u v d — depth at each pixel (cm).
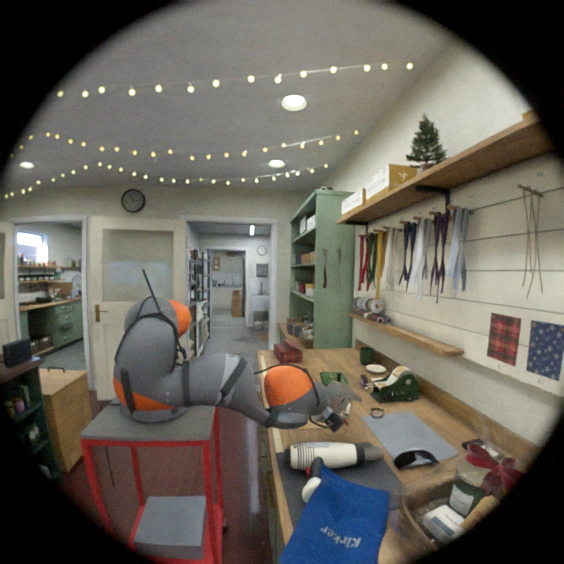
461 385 96.0
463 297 94.6
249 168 248.2
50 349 406.7
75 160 211.5
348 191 215.6
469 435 82.6
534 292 66.5
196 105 147.1
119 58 101.8
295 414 67.2
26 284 409.9
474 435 82.2
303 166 241.8
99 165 208.9
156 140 188.4
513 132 53.9
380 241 144.9
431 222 109.3
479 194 86.0
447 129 101.9
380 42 97.4
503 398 76.8
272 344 322.0
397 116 139.4
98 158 212.4
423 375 119.8
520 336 70.7
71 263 547.9
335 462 67.9
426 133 98.1
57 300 427.1
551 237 60.8
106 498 142.2
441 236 100.3
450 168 80.5
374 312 165.8
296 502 58.2
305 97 140.1
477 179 86.4
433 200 110.9
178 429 87.9
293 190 314.5
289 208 317.7
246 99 142.8
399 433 86.7
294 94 137.6
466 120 90.9
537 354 64.5
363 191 149.2
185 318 97.5
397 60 107.2
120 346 58.4
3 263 259.1
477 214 87.4
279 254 319.0
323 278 199.6
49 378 174.7
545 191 61.5
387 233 136.4
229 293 1003.2
